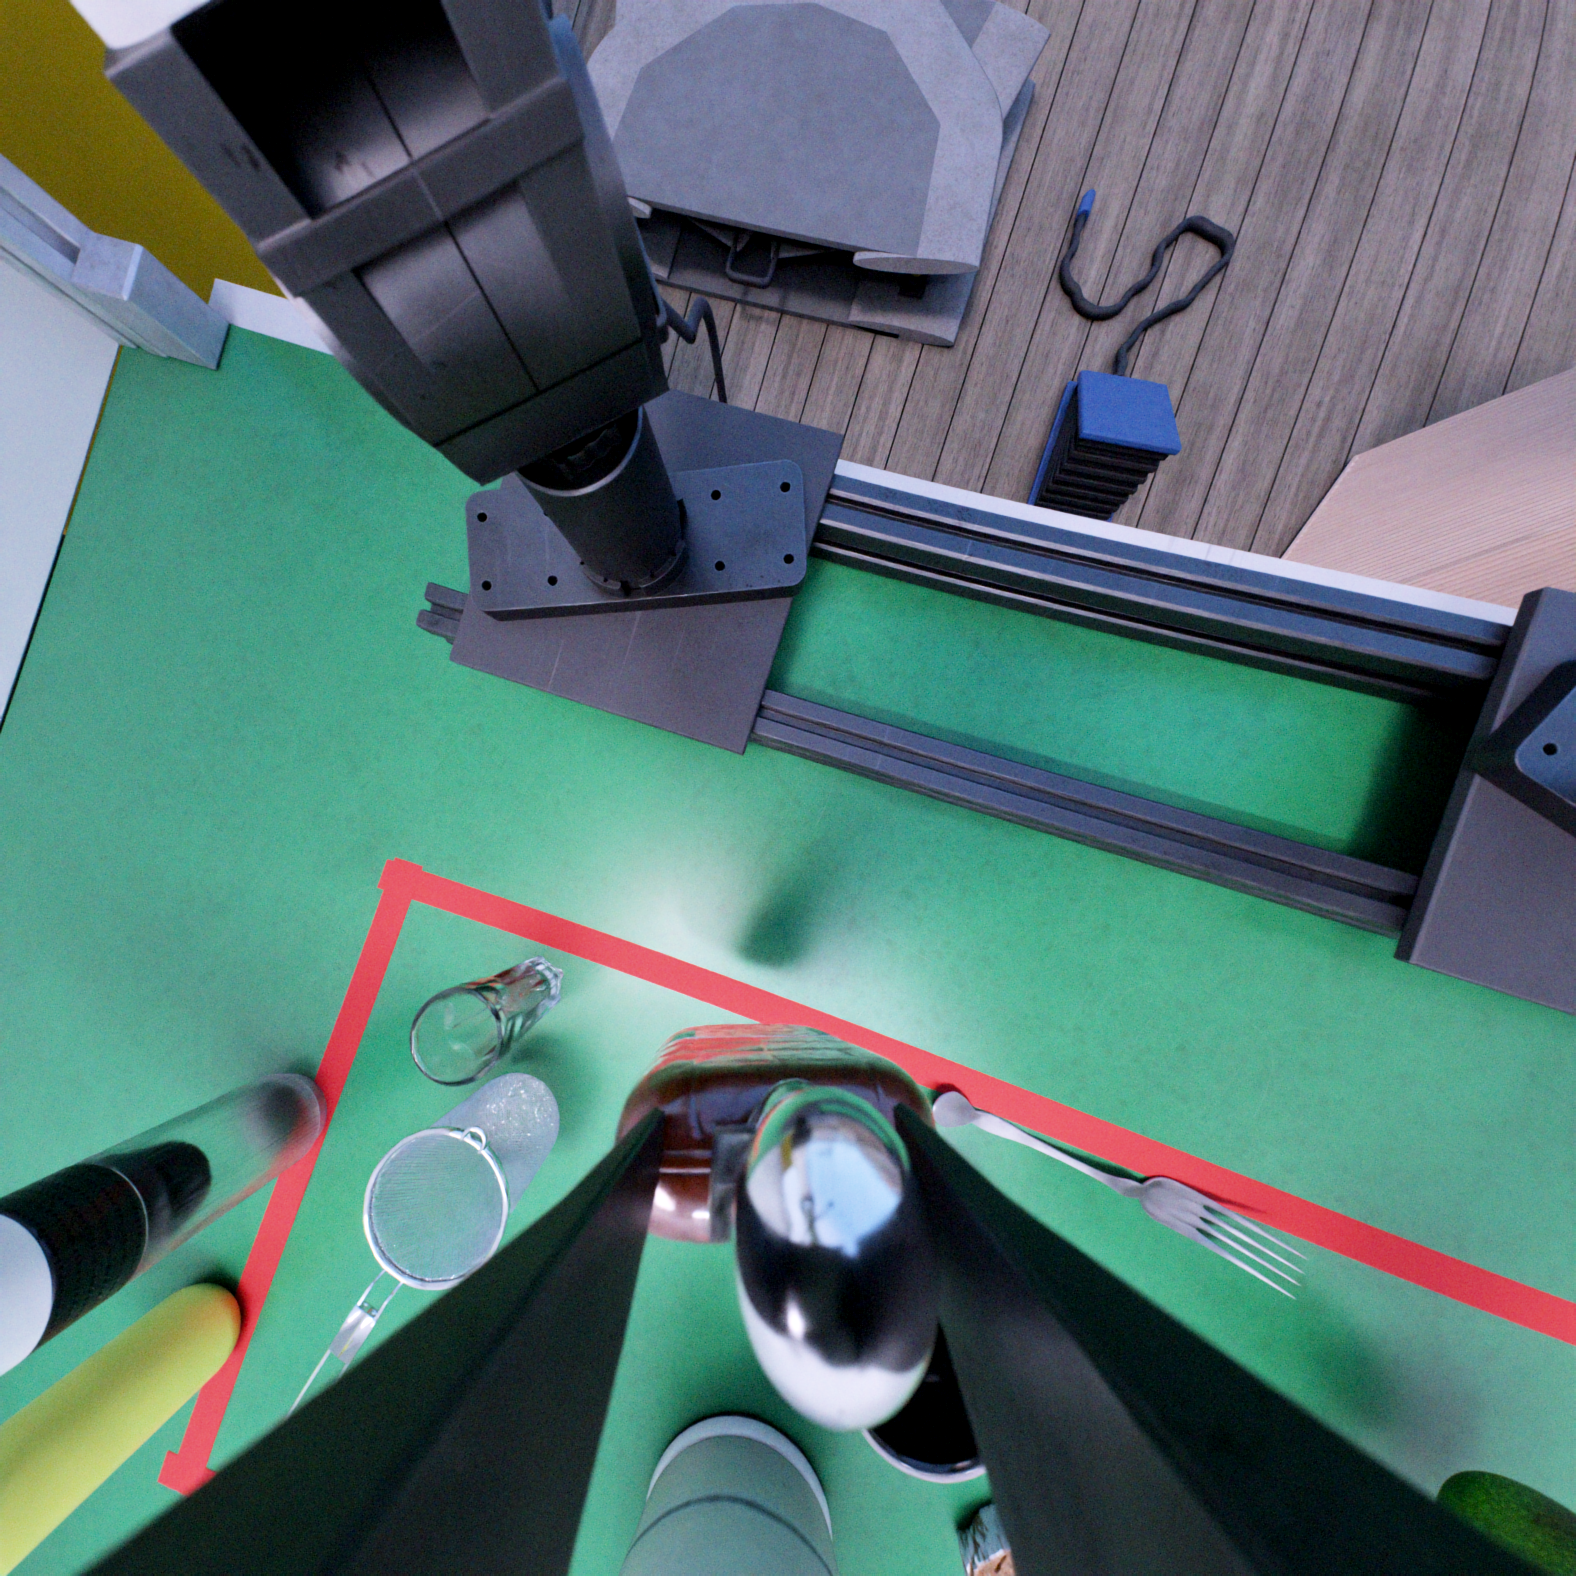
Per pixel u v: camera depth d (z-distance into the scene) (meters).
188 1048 0.261
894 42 0.908
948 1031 0.229
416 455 0.258
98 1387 0.209
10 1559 0.178
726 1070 0.087
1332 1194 0.215
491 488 0.255
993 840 0.229
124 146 0.365
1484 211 0.948
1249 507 0.969
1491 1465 0.208
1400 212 0.960
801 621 0.239
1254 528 0.967
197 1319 0.238
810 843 0.236
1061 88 1.018
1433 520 0.752
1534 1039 0.210
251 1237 0.255
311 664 0.261
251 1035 0.258
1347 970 0.216
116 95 0.355
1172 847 0.194
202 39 0.061
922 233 0.896
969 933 0.229
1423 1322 0.211
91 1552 0.258
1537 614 0.181
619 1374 0.238
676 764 0.243
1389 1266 0.212
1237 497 0.971
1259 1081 0.218
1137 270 0.997
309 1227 0.253
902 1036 0.230
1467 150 0.953
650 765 0.244
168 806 0.265
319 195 0.071
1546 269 0.938
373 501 0.260
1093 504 0.943
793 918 0.236
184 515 0.268
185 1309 0.239
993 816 0.225
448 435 0.098
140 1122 0.262
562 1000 0.245
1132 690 0.225
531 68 0.065
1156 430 0.837
